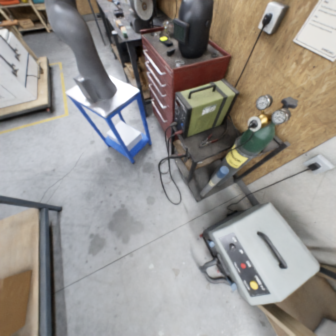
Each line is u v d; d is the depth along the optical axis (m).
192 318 0.958
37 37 3.104
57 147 1.645
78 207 1.311
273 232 0.717
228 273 0.763
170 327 0.935
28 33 3.201
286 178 0.842
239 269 0.689
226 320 0.955
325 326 0.774
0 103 1.681
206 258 1.128
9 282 0.776
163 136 1.751
